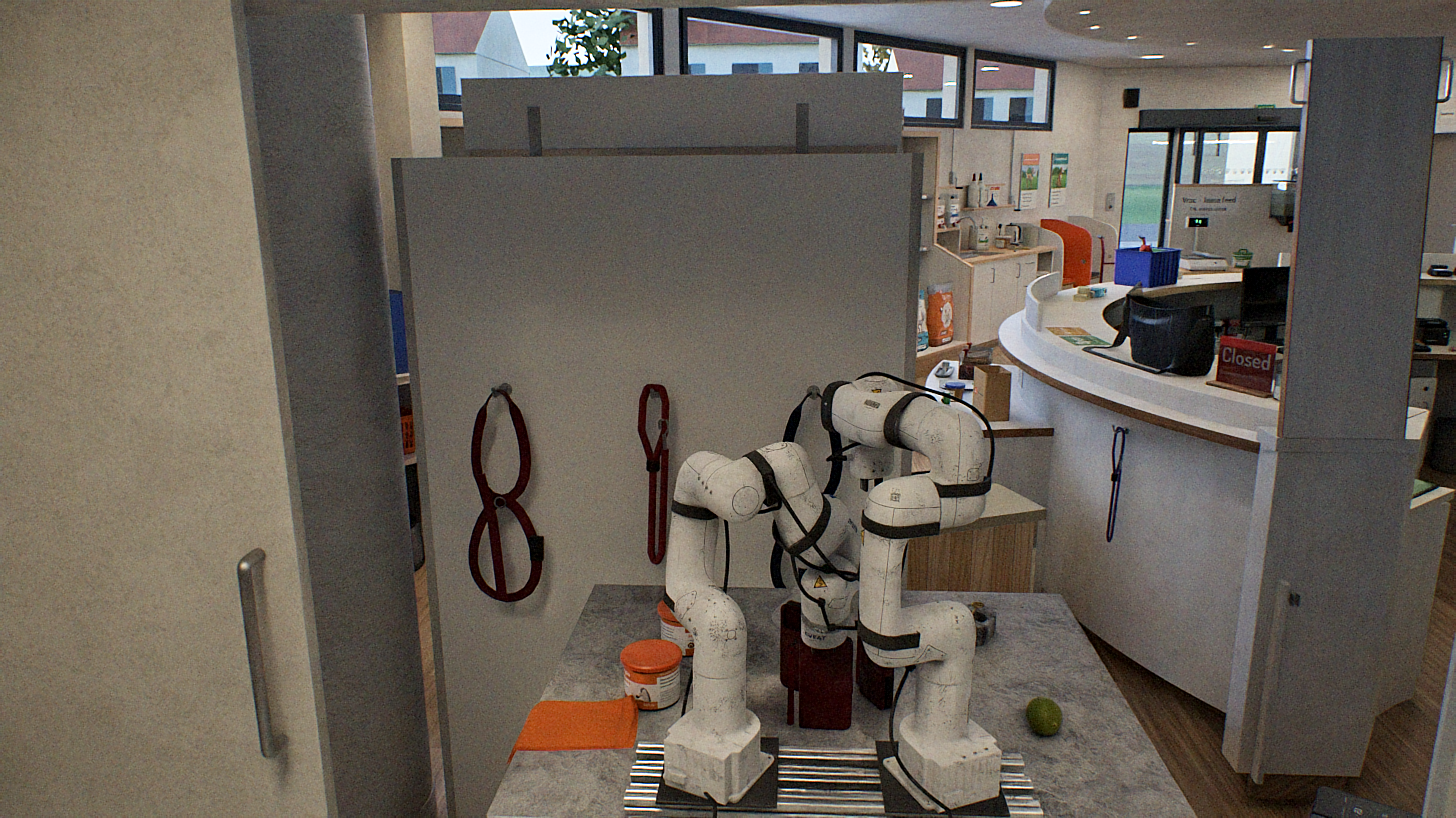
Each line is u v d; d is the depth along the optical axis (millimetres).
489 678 2545
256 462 1502
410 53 4288
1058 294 5379
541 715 1756
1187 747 3175
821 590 1522
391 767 2636
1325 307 2543
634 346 2308
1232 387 3147
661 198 2222
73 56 1374
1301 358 2565
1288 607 2744
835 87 2407
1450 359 5540
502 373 2346
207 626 1576
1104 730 1704
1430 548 3295
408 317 2329
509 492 2346
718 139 2455
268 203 2218
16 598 1588
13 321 1474
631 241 2250
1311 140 2490
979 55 9939
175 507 1529
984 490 1388
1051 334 4176
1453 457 5816
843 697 1695
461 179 2243
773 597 2232
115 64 1372
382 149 4515
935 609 1438
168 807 1664
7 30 1371
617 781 1577
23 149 1410
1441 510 3274
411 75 4307
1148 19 4563
